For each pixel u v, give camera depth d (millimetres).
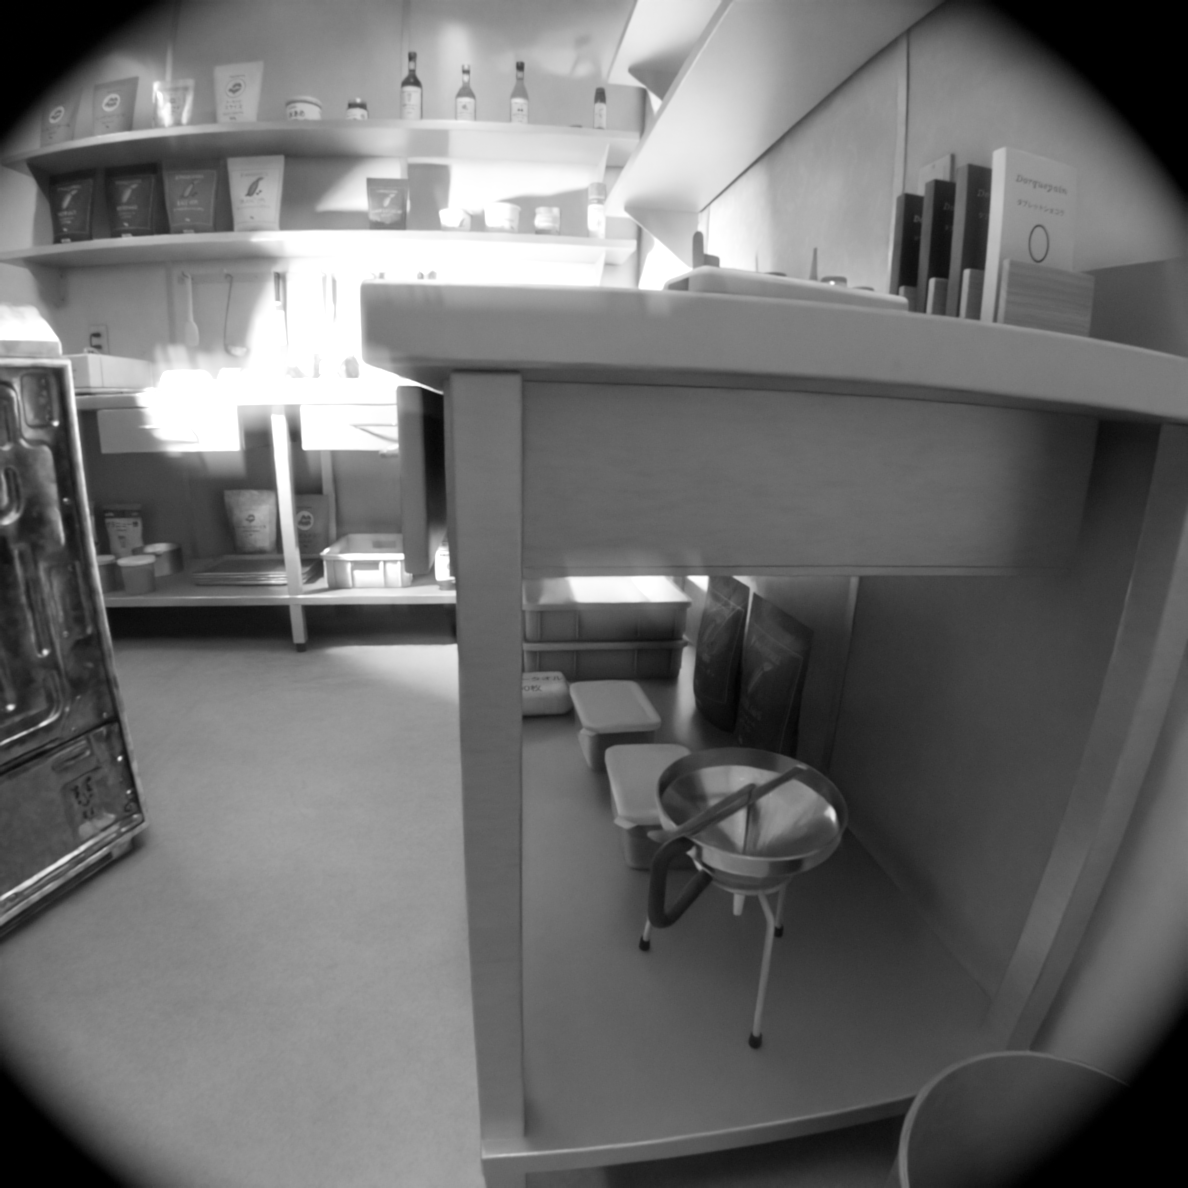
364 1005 843
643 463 453
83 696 1010
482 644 369
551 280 2439
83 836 1018
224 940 935
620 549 469
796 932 743
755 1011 634
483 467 340
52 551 921
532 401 432
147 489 2480
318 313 2374
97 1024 758
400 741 1569
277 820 1243
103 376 1938
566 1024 619
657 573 478
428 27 2113
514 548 355
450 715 1711
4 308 823
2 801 871
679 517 468
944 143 731
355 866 1125
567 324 304
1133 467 521
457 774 1433
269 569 2272
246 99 1970
